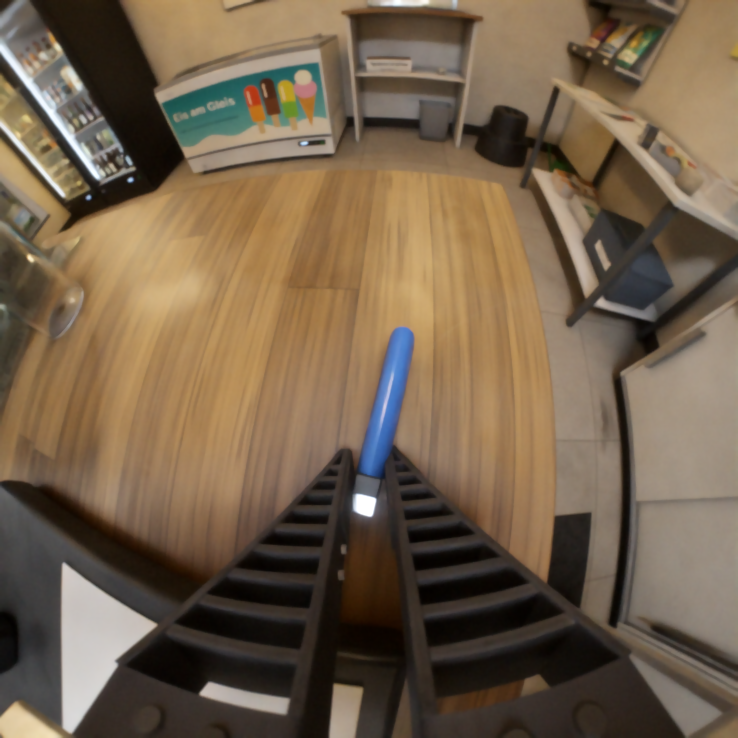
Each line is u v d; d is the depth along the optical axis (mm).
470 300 154
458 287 158
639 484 737
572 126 1399
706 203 408
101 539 102
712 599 298
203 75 1046
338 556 65
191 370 150
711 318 468
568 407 1015
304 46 949
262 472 128
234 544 115
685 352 585
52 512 99
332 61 1207
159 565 110
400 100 1666
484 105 1570
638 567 616
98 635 66
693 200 405
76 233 240
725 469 381
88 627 67
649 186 866
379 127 1931
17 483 106
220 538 117
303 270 169
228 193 212
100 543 97
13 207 603
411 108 1721
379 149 1760
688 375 570
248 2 892
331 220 185
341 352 147
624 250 815
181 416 140
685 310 781
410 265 165
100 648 63
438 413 133
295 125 1473
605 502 852
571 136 1455
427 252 169
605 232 917
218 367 149
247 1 884
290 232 183
